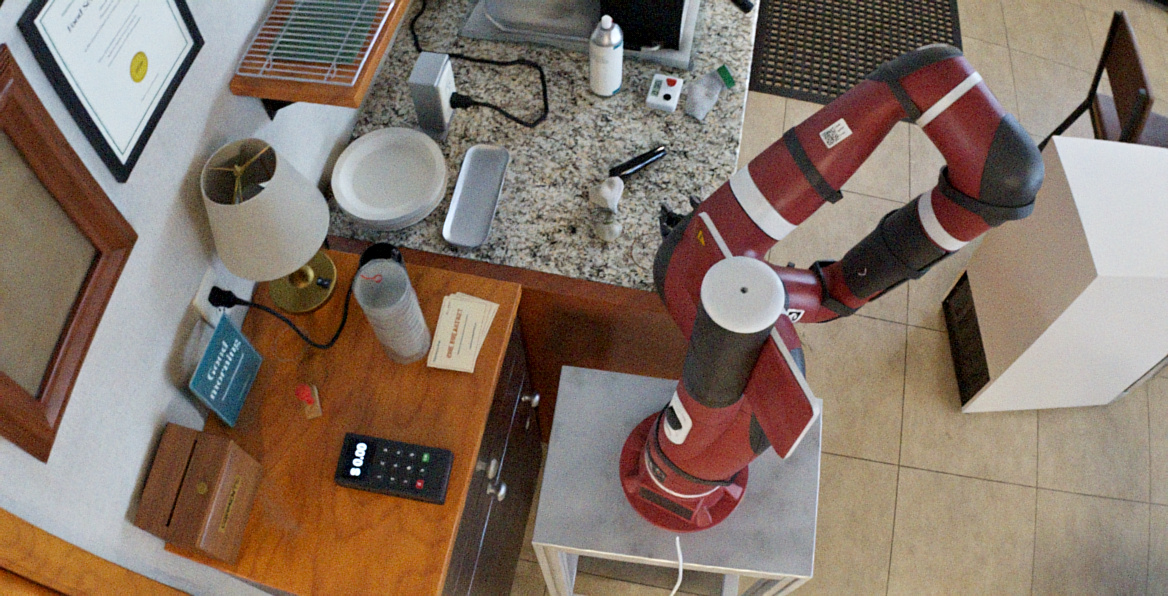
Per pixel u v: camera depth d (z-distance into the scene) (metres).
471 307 1.394
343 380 1.342
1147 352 2.002
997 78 2.991
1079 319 1.808
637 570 2.200
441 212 1.615
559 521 1.324
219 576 1.427
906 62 0.961
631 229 1.596
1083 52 3.090
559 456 1.372
